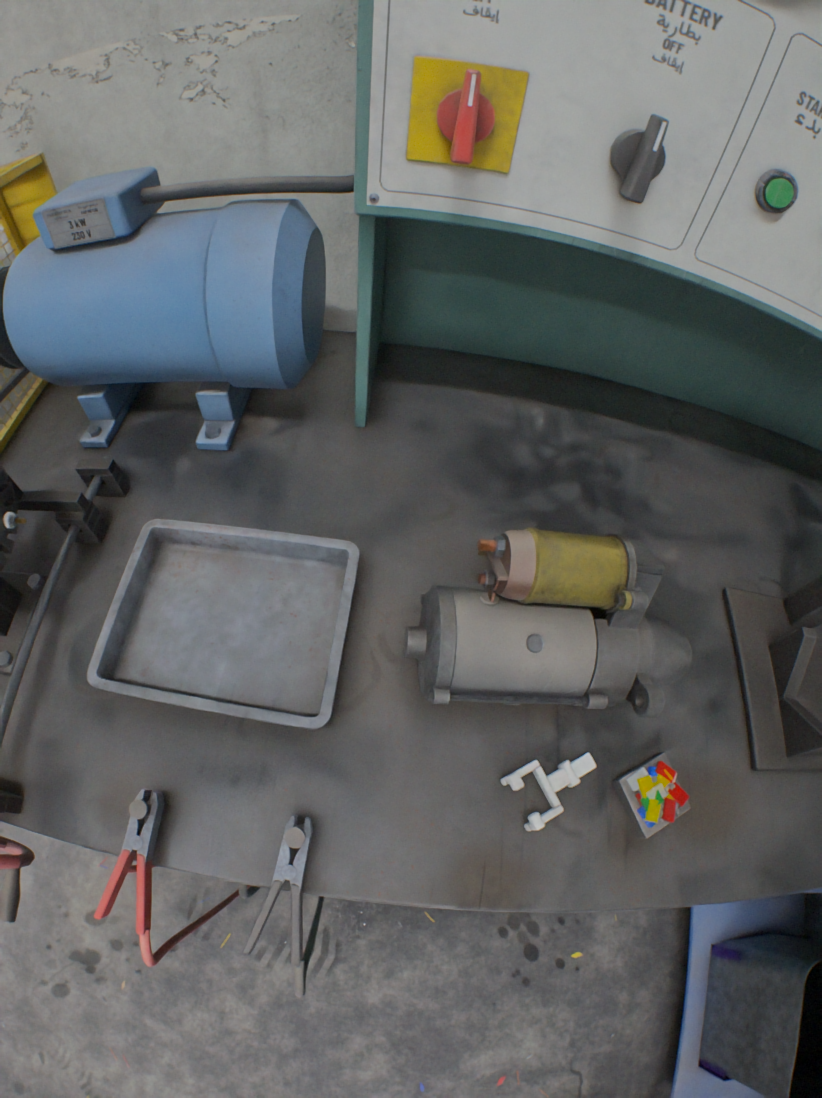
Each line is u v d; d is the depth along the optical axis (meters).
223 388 0.459
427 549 0.444
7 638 0.387
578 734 0.374
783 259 0.206
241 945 0.999
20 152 0.333
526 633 0.312
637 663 0.310
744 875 0.320
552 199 0.228
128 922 1.006
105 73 0.267
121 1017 0.904
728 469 0.513
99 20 0.207
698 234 0.218
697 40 0.103
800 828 0.333
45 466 0.489
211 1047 0.890
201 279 0.328
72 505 0.392
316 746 0.368
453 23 0.134
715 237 0.215
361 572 0.432
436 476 0.481
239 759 0.363
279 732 0.372
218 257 0.315
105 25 0.214
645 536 0.459
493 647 0.311
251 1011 0.934
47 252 0.321
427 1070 0.878
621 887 0.323
